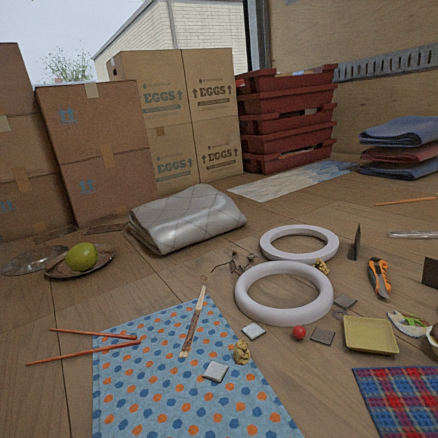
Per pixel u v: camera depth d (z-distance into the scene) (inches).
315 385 20.11
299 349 23.05
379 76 73.20
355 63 76.82
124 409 20.06
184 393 20.61
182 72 64.09
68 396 21.66
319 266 31.86
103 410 20.19
